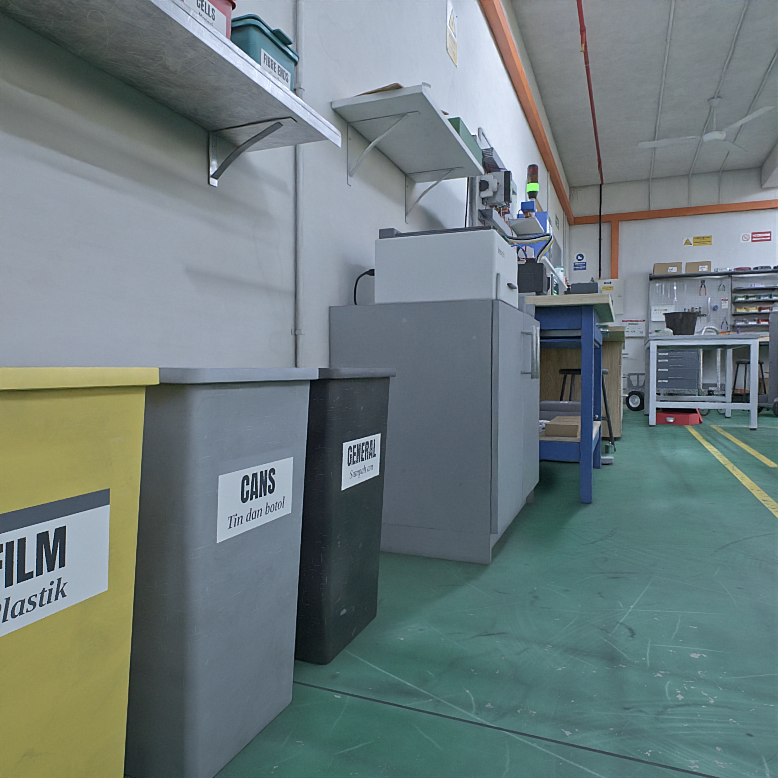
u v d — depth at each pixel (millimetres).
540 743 822
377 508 1210
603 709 904
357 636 1148
